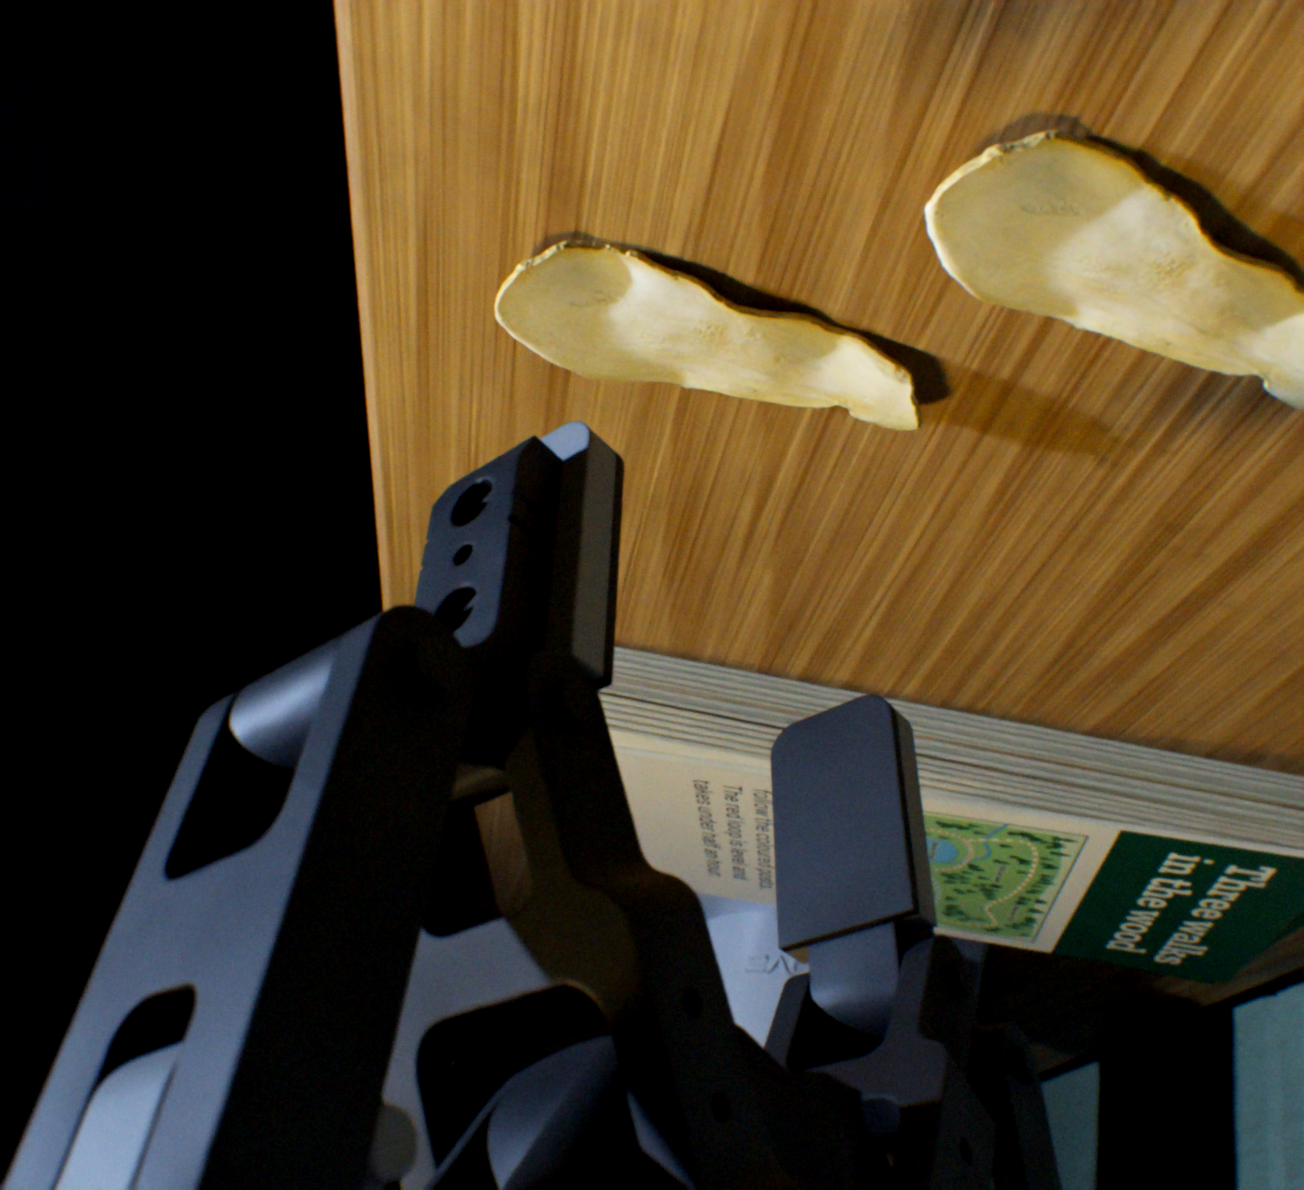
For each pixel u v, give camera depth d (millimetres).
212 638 2327
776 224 198
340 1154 84
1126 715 303
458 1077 128
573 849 116
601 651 135
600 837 120
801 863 189
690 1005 115
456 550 142
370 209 214
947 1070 148
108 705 2633
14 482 1984
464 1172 113
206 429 1744
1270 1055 443
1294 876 303
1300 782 309
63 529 2084
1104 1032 524
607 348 224
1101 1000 489
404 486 284
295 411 1664
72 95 1279
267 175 1316
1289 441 215
